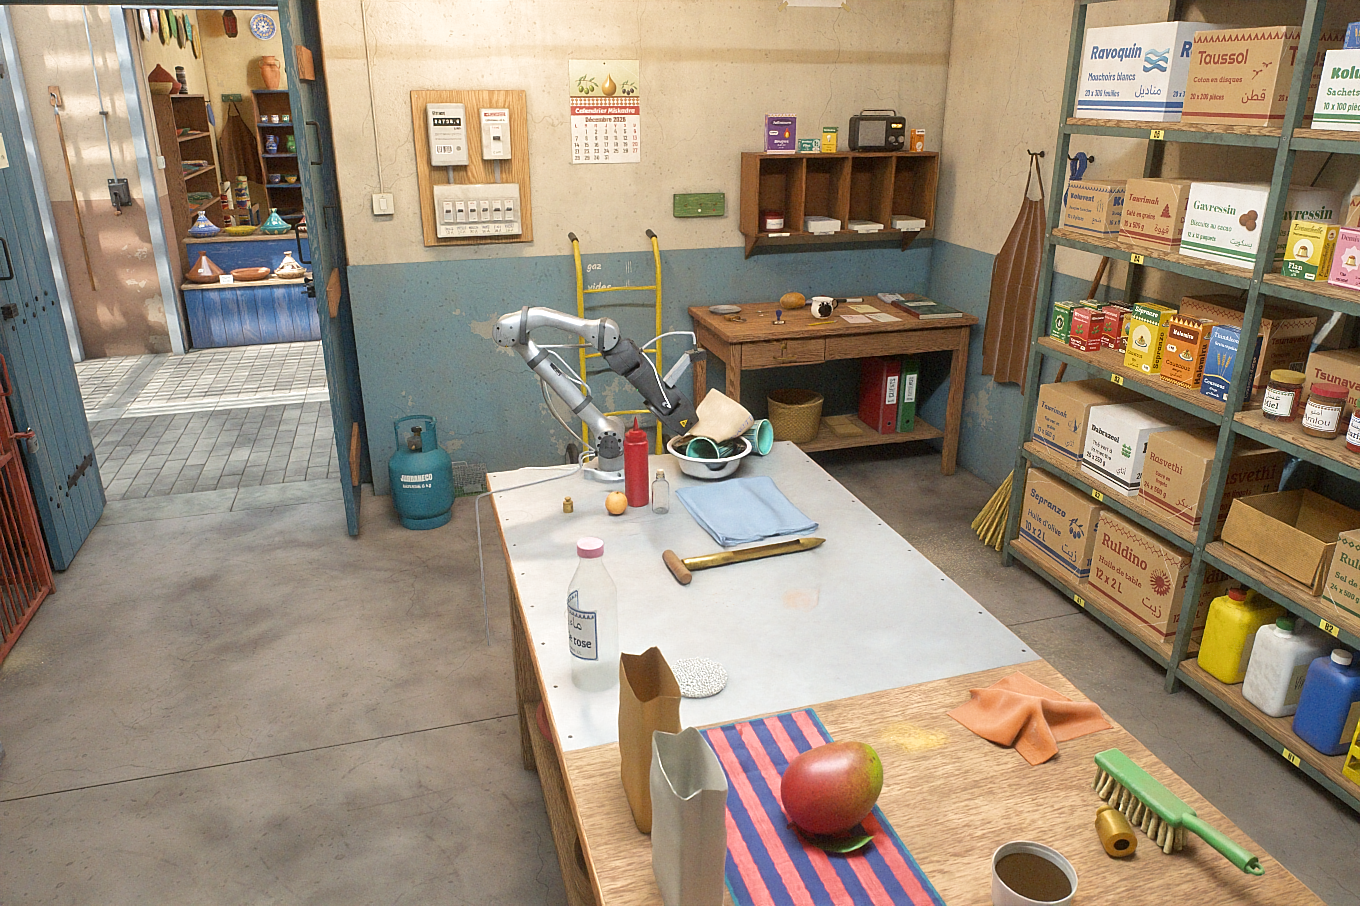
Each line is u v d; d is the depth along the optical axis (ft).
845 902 3.566
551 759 7.374
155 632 10.411
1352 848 7.392
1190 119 8.493
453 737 8.744
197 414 17.518
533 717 7.872
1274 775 8.216
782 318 13.691
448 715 9.054
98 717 8.971
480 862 7.311
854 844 3.788
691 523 6.738
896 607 5.640
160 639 10.278
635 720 3.758
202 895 6.971
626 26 12.771
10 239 10.994
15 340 10.867
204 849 7.404
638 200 13.639
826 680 4.939
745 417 7.726
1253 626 8.617
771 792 4.138
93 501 12.931
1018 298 12.977
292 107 10.681
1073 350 10.267
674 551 6.327
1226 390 8.503
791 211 14.070
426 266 13.078
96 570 11.760
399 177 12.588
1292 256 7.649
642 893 3.614
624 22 12.746
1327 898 6.926
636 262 13.937
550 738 7.109
